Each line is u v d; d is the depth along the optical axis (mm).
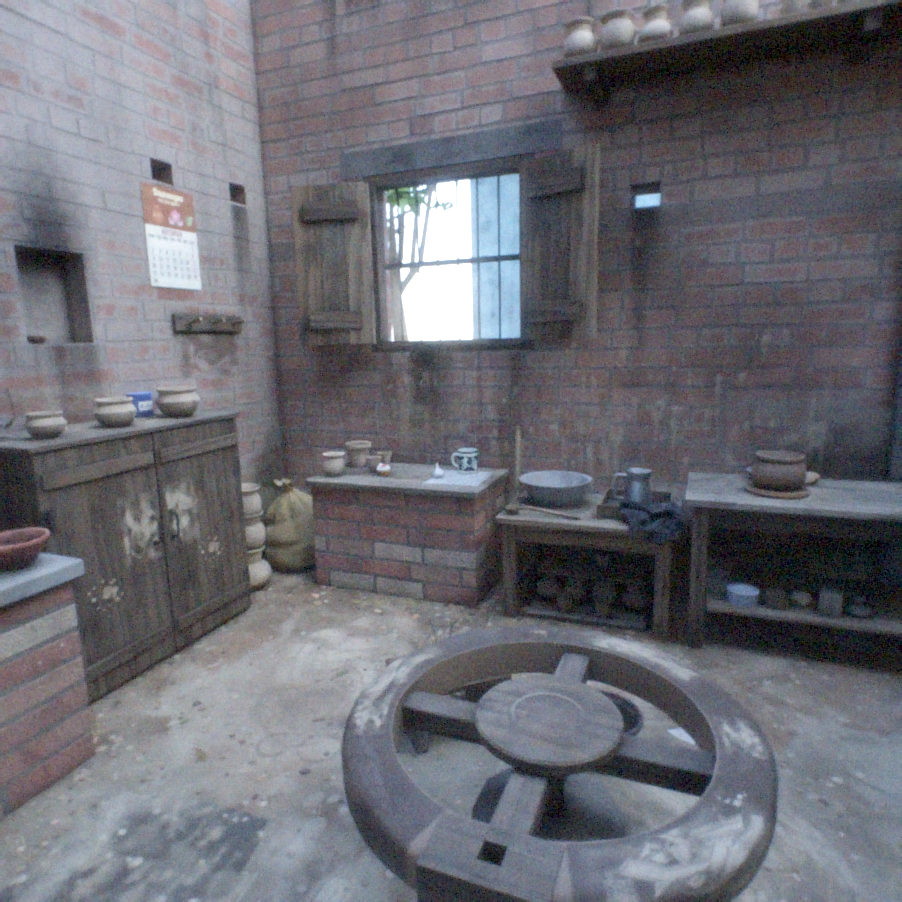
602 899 859
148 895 1375
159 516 2332
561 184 2673
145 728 1985
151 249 2738
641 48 2342
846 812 1565
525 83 2804
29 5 2211
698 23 2271
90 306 2485
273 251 3467
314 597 2969
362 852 1481
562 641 1575
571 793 1327
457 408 3208
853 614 2221
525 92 2811
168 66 2788
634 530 2387
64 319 2519
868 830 1507
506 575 2672
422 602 2880
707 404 2747
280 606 2878
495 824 1019
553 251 2768
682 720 1351
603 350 2880
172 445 2375
